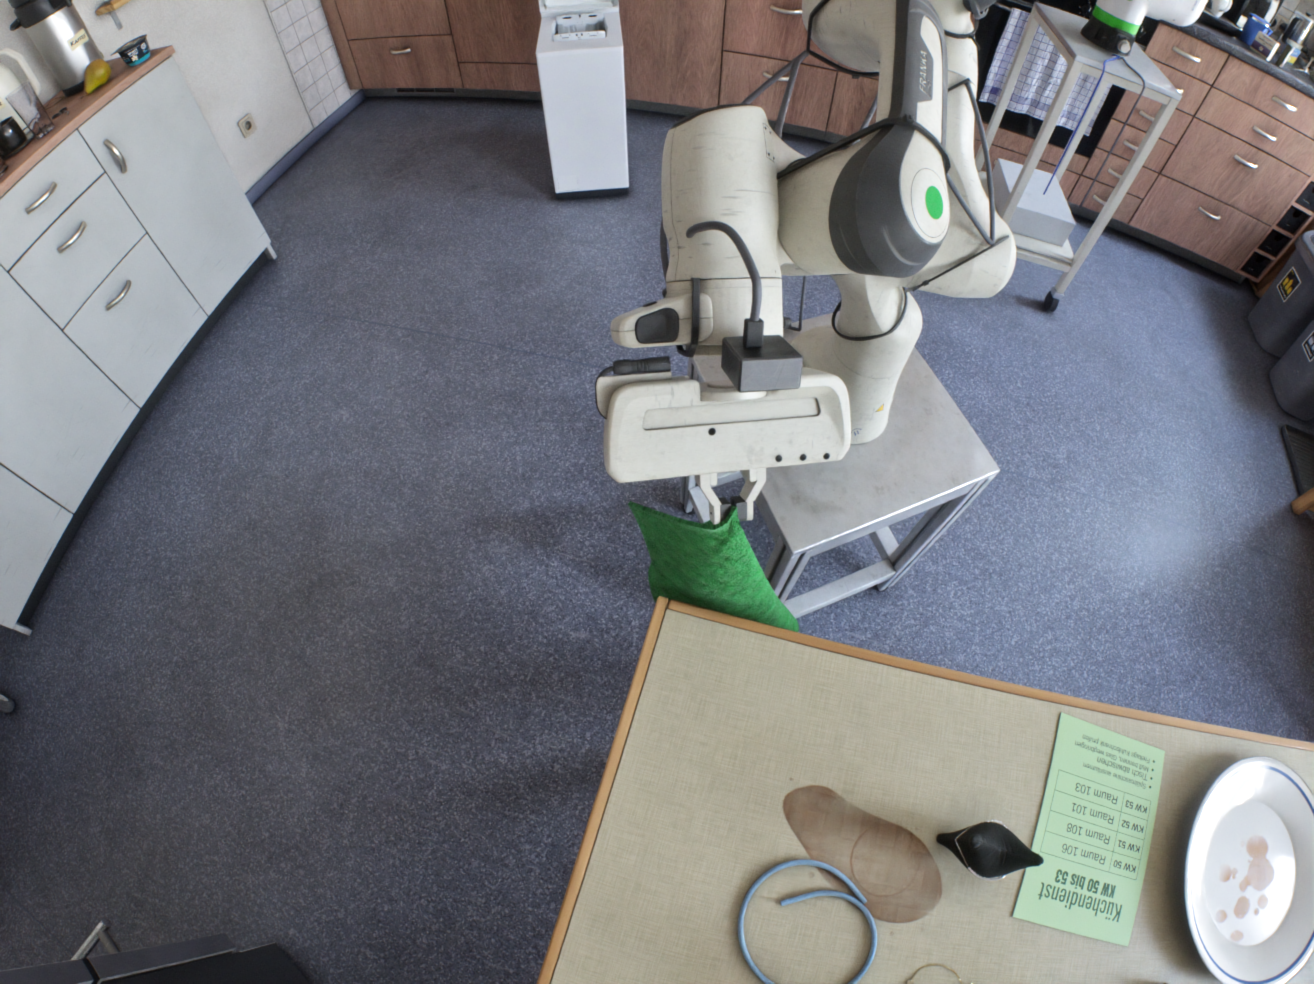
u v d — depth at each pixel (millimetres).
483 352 1707
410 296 1829
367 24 2118
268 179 2193
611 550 1419
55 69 1032
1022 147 1918
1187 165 1671
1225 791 463
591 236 1956
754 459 472
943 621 1335
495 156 2224
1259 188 1587
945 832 484
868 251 381
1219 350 1810
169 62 1213
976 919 444
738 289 404
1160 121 1164
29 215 996
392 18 2082
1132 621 1320
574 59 1585
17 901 906
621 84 1677
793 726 535
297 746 1179
